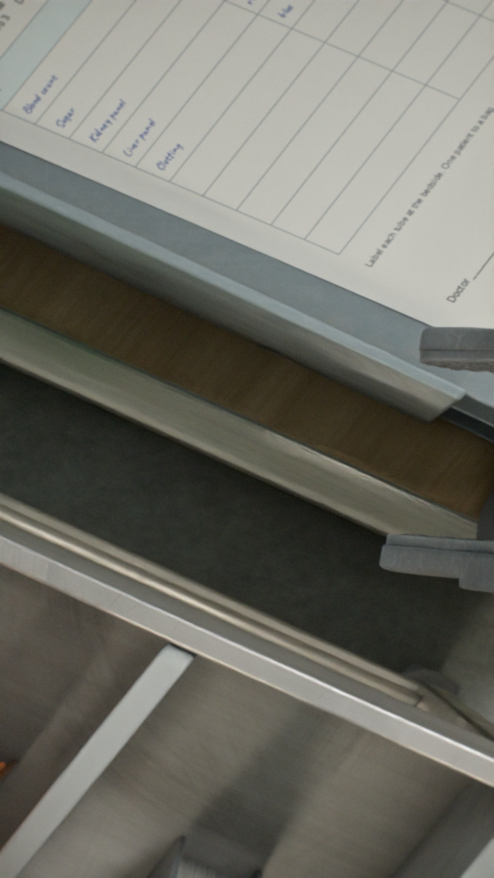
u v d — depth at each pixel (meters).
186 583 1.563
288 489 1.686
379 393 0.984
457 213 0.888
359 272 0.887
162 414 1.373
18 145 0.891
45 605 1.064
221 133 0.891
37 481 1.768
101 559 1.500
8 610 1.063
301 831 1.055
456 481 1.027
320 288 0.887
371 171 0.890
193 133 0.891
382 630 1.759
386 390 0.957
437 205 0.889
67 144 0.891
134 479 1.768
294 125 0.892
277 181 0.890
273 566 1.763
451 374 0.884
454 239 0.888
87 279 1.034
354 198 0.889
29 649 1.062
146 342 1.032
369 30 0.894
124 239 0.869
